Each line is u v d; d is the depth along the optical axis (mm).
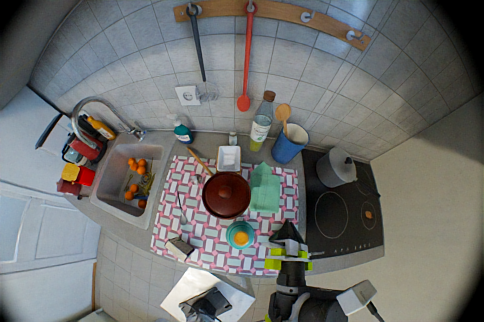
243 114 425
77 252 655
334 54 154
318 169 441
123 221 378
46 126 250
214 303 302
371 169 466
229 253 347
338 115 314
